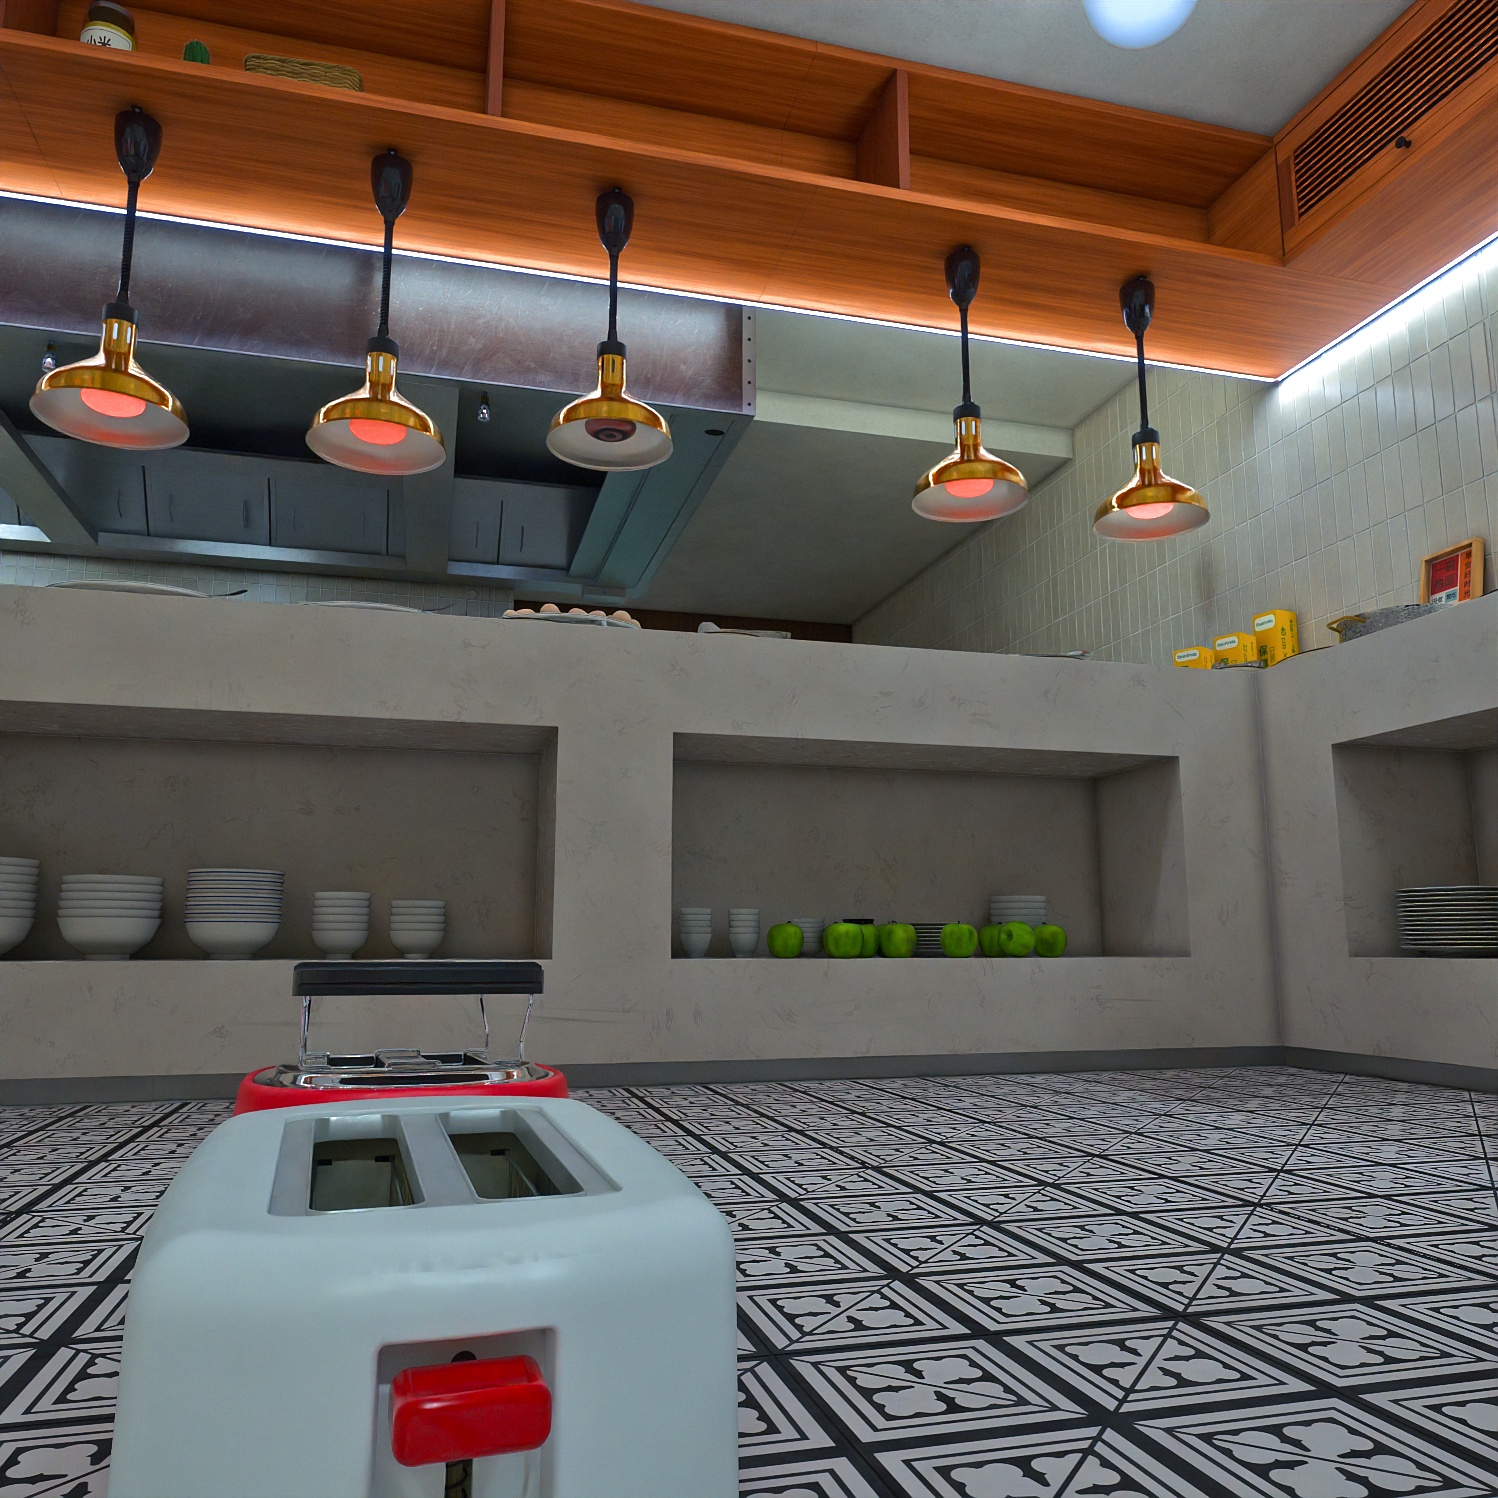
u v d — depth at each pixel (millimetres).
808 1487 576
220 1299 282
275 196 2945
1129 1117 1840
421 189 2919
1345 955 2468
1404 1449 619
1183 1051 2602
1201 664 3676
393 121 2679
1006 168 3411
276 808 2494
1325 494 3690
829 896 2788
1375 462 3498
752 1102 2026
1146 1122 1787
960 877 2885
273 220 3042
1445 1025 2220
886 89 3086
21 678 2079
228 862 2453
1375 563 3481
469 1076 567
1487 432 3127
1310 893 2573
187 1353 280
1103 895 2959
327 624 2232
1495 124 2693
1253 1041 2618
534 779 2648
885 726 2503
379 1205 475
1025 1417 662
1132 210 3529
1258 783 2730
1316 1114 1871
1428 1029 2257
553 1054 2217
